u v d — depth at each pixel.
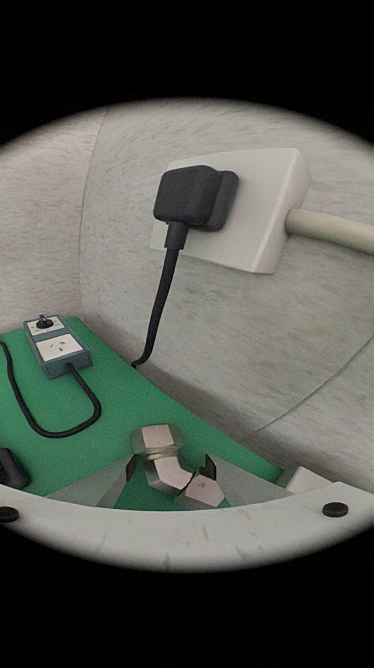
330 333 0.101
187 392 0.232
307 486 0.094
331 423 0.117
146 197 0.145
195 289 0.158
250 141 0.065
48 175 0.152
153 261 0.177
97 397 0.180
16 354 0.204
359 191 0.053
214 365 0.180
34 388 0.167
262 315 0.128
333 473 0.124
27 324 0.222
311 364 0.116
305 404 0.129
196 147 0.087
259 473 0.126
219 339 0.163
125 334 0.280
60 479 0.092
